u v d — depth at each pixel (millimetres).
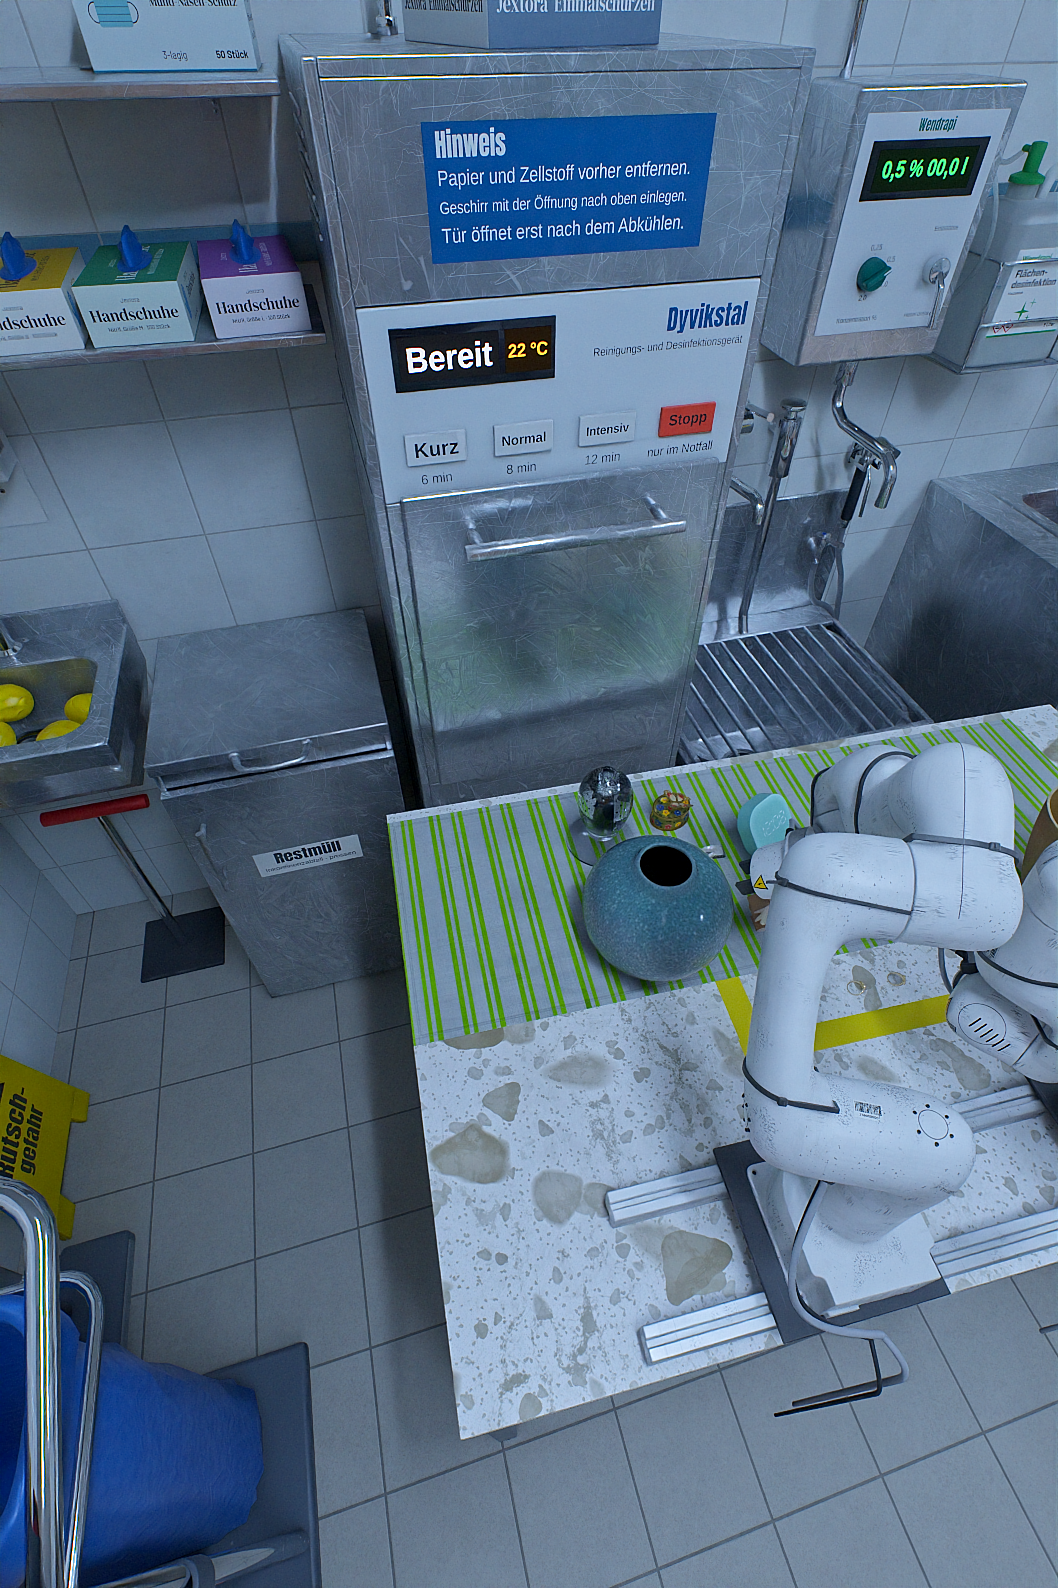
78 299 884
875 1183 564
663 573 1106
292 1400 1177
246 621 1497
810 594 1788
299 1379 1195
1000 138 1112
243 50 840
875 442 1319
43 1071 1654
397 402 852
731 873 1112
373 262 751
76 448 1199
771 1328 712
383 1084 1667
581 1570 1155
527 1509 1201
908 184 1121
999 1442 1257
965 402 1587
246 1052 1717
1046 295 1297
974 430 1644
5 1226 1414
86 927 1944
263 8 916
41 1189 1416
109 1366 761
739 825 1103
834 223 1136
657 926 897
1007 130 1109
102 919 1961
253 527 1367
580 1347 725
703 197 788
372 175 703
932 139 1088
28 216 991
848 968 1006
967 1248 761
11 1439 1012
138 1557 851
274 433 1263
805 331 1244
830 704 1591
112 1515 717
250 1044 1730
